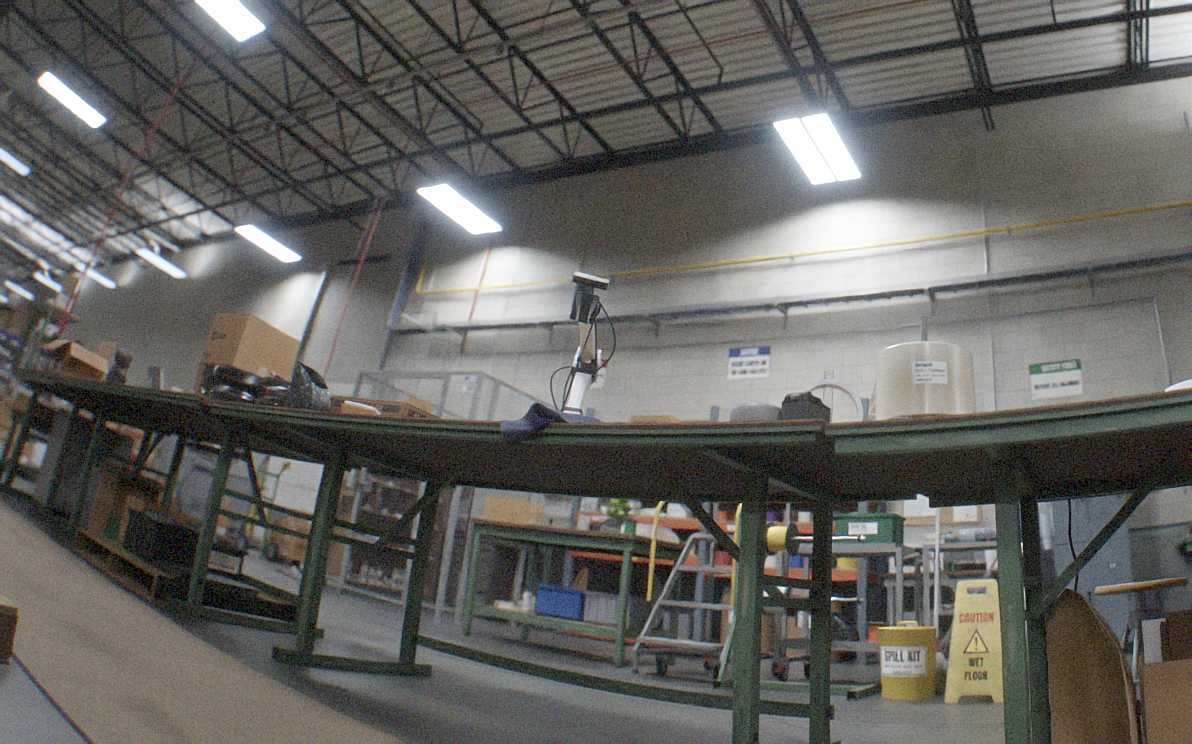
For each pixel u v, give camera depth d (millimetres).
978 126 8445
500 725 1615
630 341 7918
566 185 9568
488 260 9170
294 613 2224
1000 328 7031
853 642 3687
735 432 1529
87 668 727
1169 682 1465
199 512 5095
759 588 1596
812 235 8148
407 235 9919
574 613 4050
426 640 2130
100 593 1329
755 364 7412
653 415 6646
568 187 9536
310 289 9903
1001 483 1545
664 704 2509
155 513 2054
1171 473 2078
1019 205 7743
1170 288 6827
